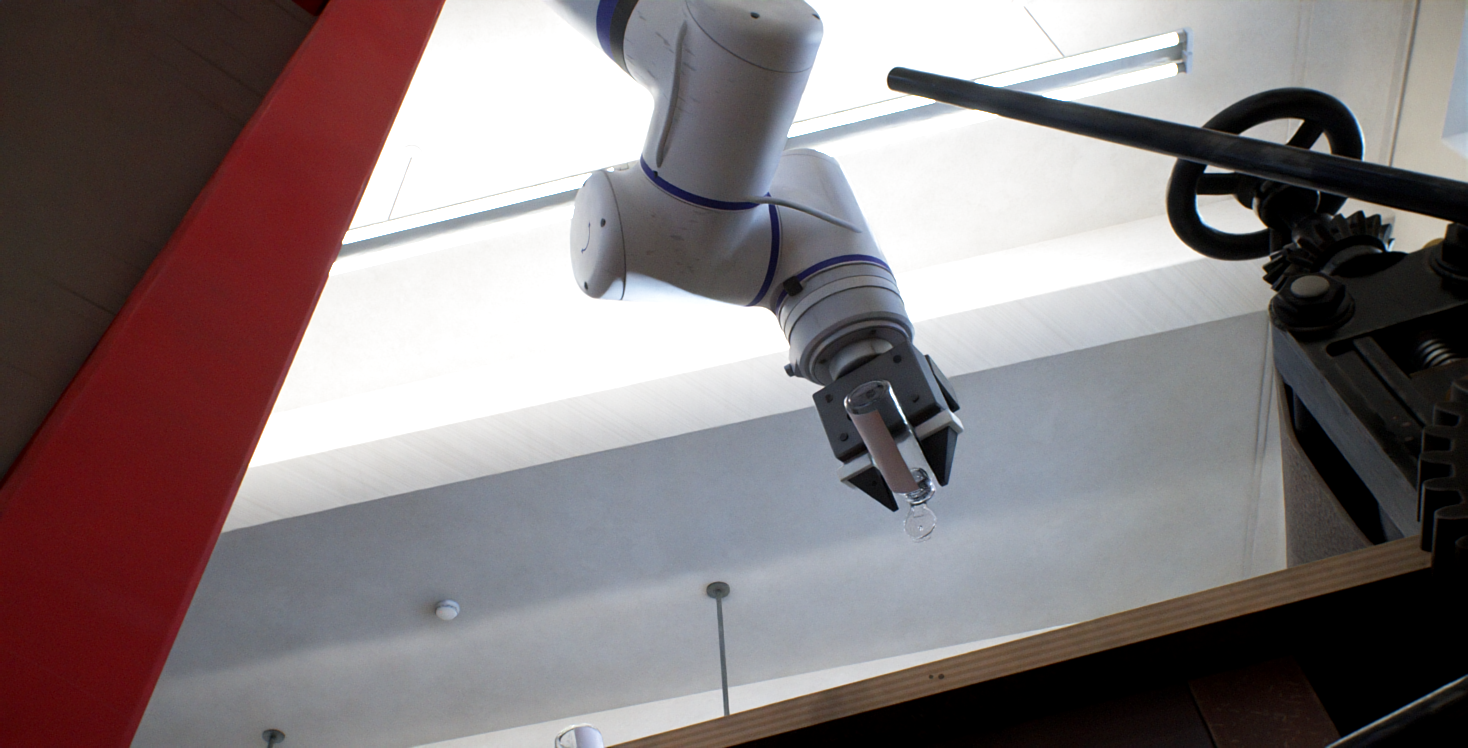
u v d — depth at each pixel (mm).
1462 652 627
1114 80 2946
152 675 156
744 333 3948
